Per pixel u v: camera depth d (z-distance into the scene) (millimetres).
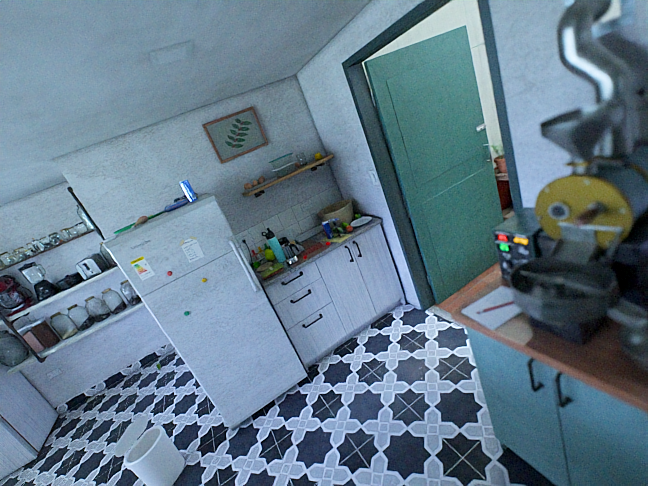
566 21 868
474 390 1864
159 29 1021
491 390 1334
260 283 2309
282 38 1607
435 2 1321
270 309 2184
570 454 1095
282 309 2340
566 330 912
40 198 3077
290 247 2323
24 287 3074
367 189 2541
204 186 2487
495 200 2768
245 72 1946
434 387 1984
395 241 2553
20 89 1031
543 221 1002
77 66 1037
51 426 3239
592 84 885
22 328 3037
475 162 2591
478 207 2687
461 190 2570
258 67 1956
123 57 1107
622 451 897
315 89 2494
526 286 1019
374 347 2520
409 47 2151
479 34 2582
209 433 2358
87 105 1407
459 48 2332
